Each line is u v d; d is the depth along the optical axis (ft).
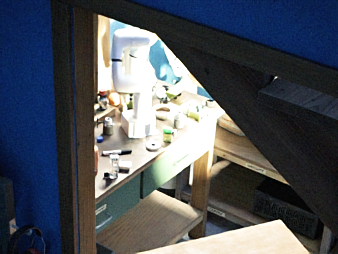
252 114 7.682
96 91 13.110
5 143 9.450
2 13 8.401
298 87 7.456
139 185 12.216
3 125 9.307
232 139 14.659
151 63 14.903
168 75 15.556
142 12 7.215
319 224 14.323
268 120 7.605
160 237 13.991
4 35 8.547
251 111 7.672
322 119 7.125
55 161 9.060
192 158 13.283
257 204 14.867
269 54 6.636
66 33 7.906
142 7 7.188
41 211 9.677
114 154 12.059
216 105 13.316
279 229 11.286
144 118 12.385
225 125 14.862
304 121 7.370
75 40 8.028
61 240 9.621
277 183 15.495
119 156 12.021
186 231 14.355
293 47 6.537
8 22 8.412
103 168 11.759
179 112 12.649
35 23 8.180
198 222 14.616
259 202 15.126
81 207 9.311
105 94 12.692
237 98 7.697
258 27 6.642
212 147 13.869
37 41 8.291
